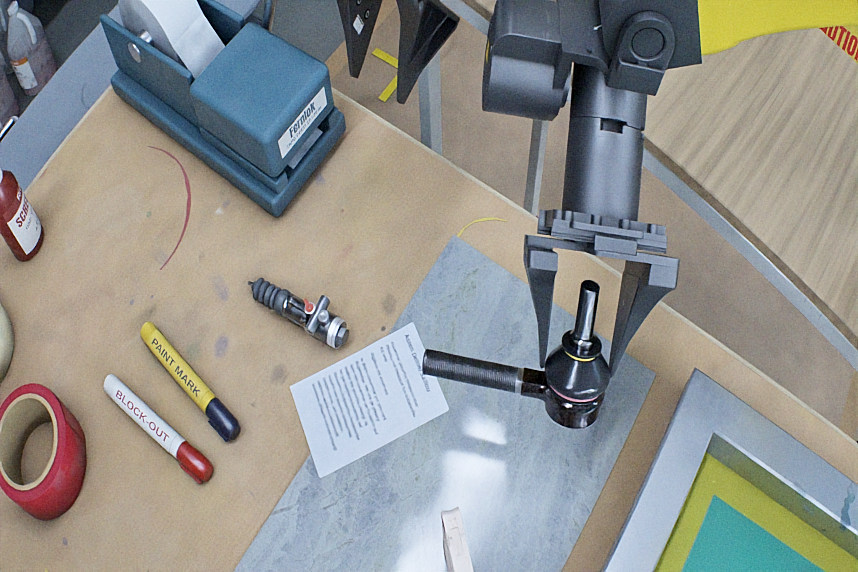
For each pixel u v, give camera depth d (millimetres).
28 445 623
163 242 726
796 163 718
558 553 582
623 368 656
